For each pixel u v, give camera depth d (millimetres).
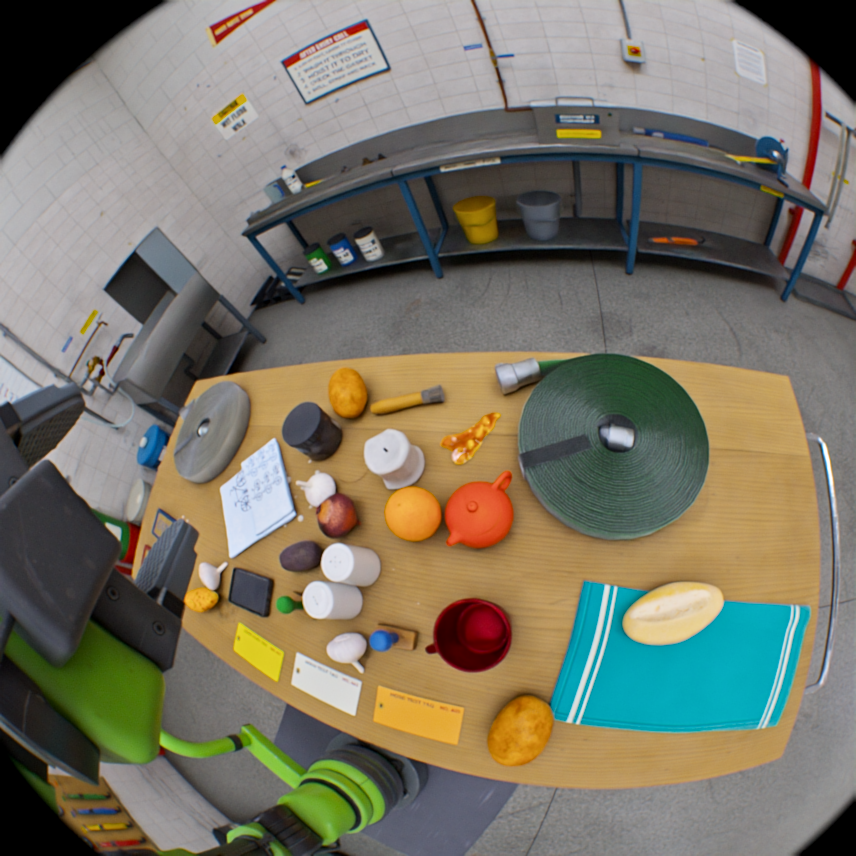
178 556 94
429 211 1910
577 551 406
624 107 878
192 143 1129
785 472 339
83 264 950
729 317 1292
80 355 1117
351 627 442
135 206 1152
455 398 557
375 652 417
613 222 1572
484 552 441
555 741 302
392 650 413
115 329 1377
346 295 2184
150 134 865
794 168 593
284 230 2112
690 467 360
